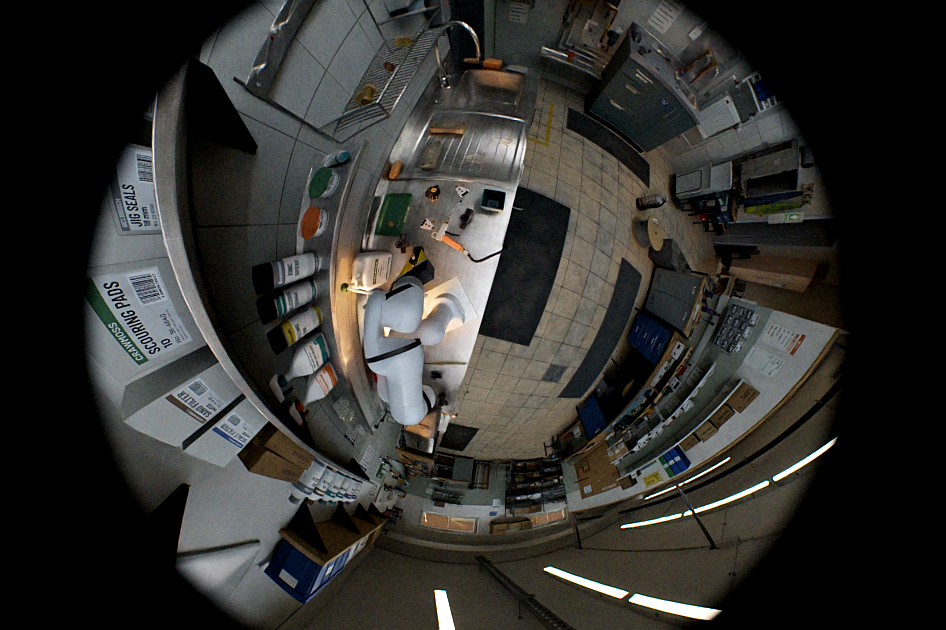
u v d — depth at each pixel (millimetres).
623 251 1156
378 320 281
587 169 832
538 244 1347
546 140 766
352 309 676
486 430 2535
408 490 2113
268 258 148
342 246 437
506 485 2680
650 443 589
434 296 715
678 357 585
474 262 657
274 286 147
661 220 721
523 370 1904
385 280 680
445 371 888
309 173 138
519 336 1728
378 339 283
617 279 1311
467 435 2669
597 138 524
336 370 427
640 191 683
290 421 206
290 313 280
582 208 1091
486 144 410
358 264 510
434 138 399
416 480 2494
